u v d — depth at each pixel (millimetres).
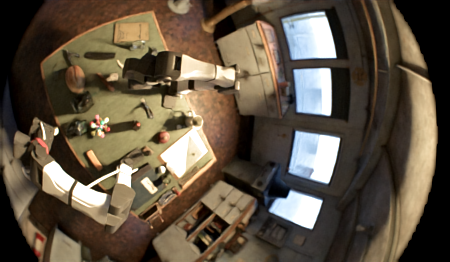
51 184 71
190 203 1940
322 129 1612
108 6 529
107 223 148
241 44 1471
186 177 820
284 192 1638
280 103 1636
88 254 484
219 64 1919
